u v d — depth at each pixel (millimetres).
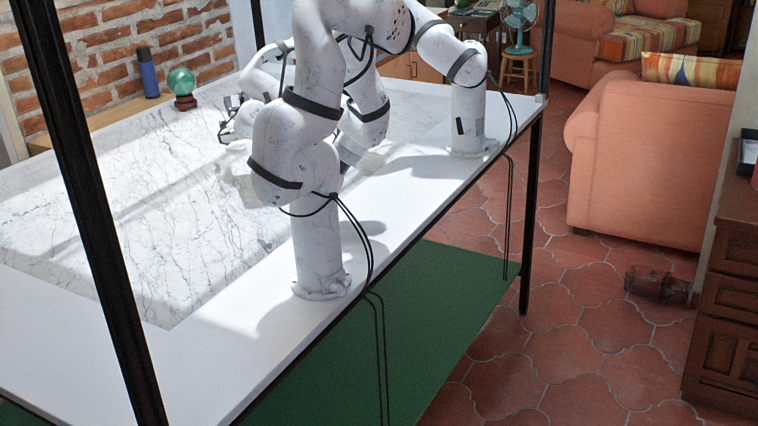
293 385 2079
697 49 5589
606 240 3176
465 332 2268
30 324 1282
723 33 5441
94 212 751
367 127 1331
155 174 1871
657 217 2940
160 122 2244
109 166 1936
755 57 2193
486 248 3162
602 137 2904
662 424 2166
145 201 1725
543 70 2225
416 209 1621
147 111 2352
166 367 1155
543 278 2923
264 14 3416
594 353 2480
